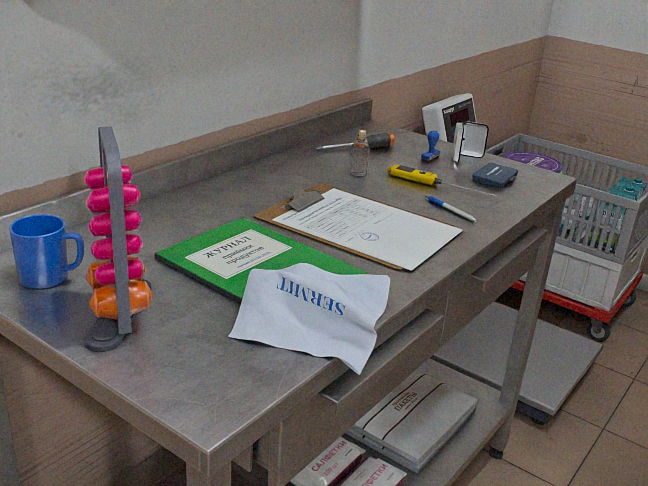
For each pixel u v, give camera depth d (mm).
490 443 2027
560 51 2892
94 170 969
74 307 1048
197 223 1327
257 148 1629
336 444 1686
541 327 2492
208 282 1123
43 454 1428
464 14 2269
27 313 1026
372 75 1953
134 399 876
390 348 1099
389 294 1143
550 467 2020
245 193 1467
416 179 1579
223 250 1217
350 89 1889
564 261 2576
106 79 1263
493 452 2040
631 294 2823
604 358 2522
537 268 1762
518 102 2887
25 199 1209
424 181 1572
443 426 1774
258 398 894
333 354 979
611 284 2490
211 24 1421
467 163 1720
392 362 1083
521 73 2813
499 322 2503
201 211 1375
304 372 947
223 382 917
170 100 1399
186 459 839
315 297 1018
